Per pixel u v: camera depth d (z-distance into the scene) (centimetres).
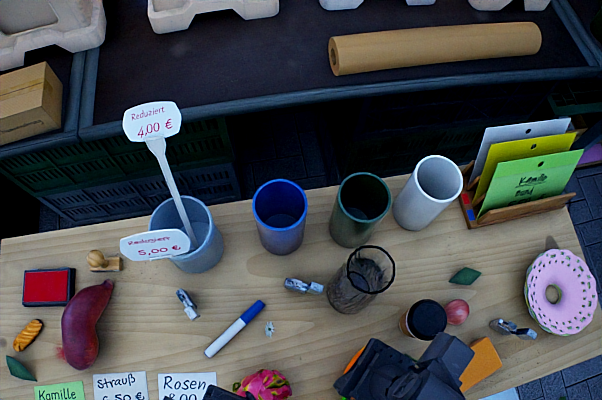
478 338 67.1
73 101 79.2
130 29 87.2
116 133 78.4
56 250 72.8
